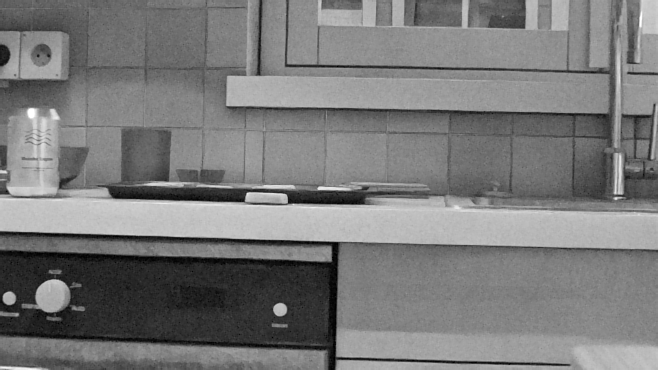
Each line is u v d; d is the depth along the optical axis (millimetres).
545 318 1494
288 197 1586
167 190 1592
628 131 2042
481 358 1501
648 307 1482
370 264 1511
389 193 1875
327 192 1571
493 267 1498
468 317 1502
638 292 1483
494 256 1498
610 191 1957
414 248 1506
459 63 2190
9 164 1546
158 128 2114
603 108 2024
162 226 1491
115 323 1523
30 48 2080
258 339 1508
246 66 2096
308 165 2089
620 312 1485
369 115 2079
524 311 1496
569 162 2051
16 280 1533
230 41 2097
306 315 1503
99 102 2119
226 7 2097
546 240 1452
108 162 2119
